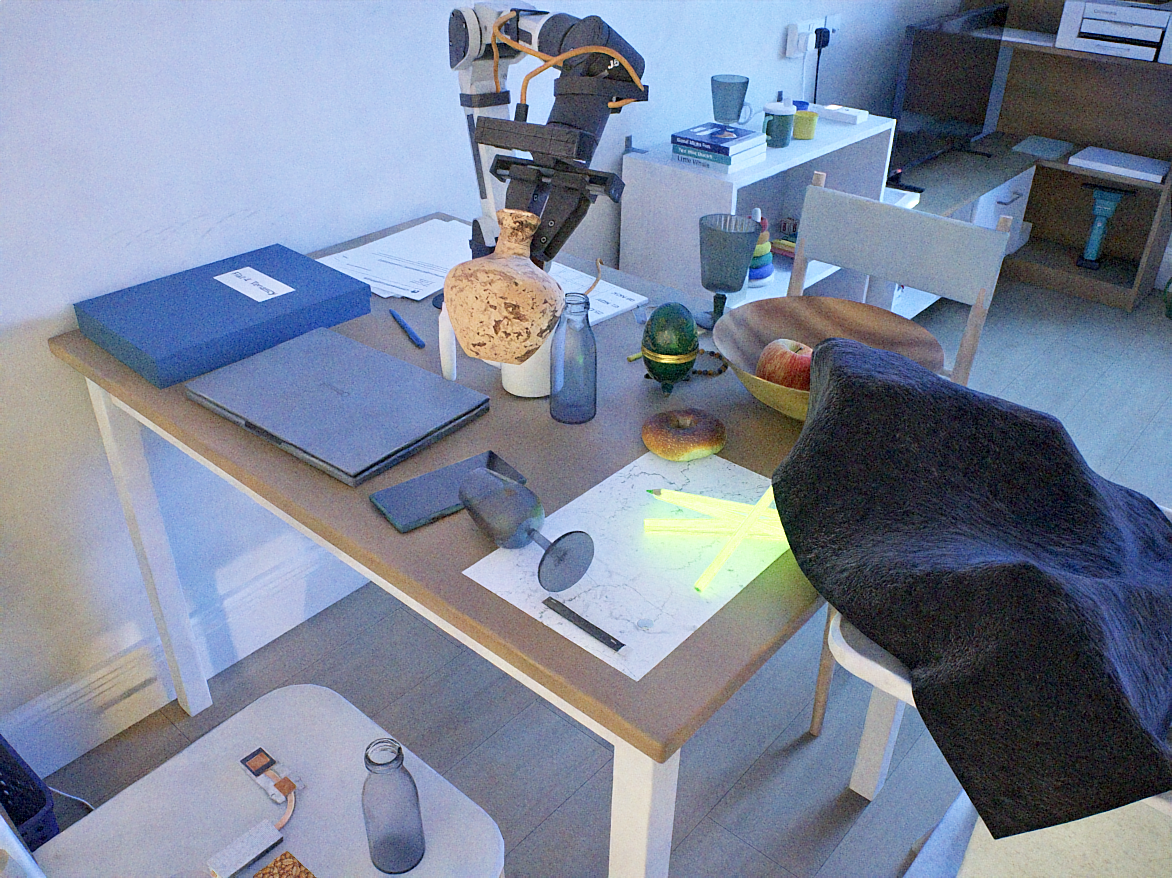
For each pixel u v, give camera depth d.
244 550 1.815
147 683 1.730
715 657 0.859
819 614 2.007
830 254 1.774
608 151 2.200
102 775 1.640
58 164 1.323
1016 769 0.749
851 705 1.796
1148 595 0.822
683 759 1.688
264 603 1.876
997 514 0.924
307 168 1.626
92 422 1.496
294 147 1.593
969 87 3.129
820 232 1.774
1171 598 0.835
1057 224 3.638
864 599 0.839
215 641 1.816
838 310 1.312
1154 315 3.303
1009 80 3.550
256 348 1.341
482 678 1.846
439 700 1.798
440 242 1.706
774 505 1.053
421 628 1.961
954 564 0.814
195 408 1.219
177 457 1.635
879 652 0.849
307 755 1.121
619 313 1.468
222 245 1.558
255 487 1.096
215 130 1.479
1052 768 0.729
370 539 0.997
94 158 1.357
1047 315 3.289
